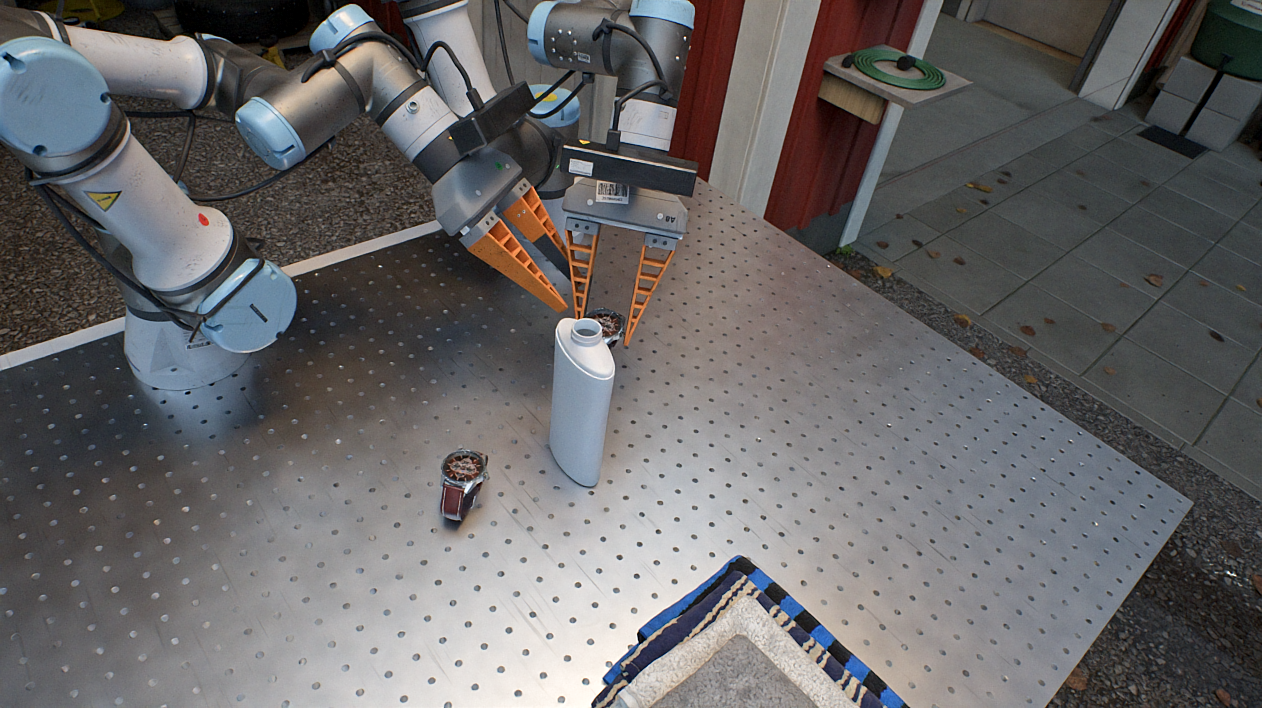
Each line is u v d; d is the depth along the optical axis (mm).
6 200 2346
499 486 766
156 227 592
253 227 2389
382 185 2659
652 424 855
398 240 1061
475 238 718
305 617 640
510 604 673
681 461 820
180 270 625
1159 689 1569
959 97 3972
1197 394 2338
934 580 744
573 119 970
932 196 3095
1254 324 2683
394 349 894
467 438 808
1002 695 662
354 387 842
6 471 707
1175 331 2583
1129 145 3788
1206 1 4022
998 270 2734
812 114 2084
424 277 1002
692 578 714
